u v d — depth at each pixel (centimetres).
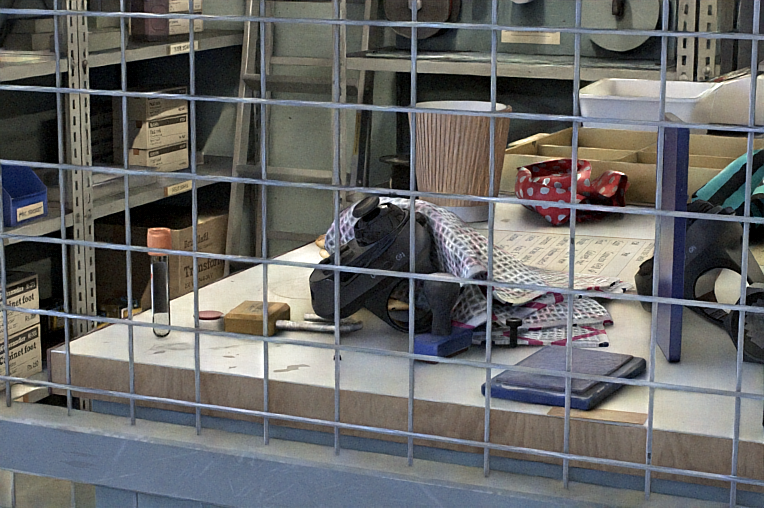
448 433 106.6
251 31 453.7
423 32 411.5
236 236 455.9
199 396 109.0
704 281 126.3
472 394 107.6
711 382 110.5
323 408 109.9
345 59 411.2
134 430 110.4
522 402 106.0
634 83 228.0
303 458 105.0
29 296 389.6
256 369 113.2
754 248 153.4
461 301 120.7
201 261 456.9
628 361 112.2
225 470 106.9
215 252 463.8
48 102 455.4
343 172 417.1
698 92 225.3
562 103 438.3
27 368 391.3
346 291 119.3
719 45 419.0
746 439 98.8
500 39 413.8
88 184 411.3
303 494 104.9
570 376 97.9
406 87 453.6
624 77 384.2
